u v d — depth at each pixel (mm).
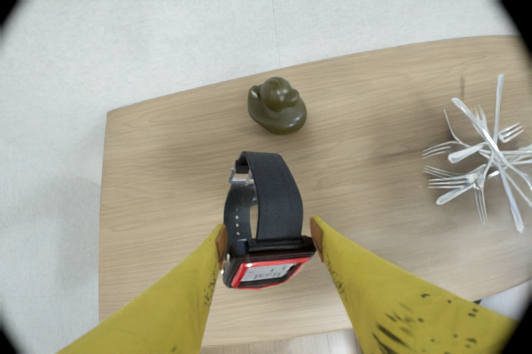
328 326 303
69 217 642
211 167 394
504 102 354
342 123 384
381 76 399
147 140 428
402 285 65
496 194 317
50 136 506
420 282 65
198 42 362
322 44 398
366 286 70
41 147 537
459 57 390
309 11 339
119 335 56
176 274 86
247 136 401
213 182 386
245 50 390
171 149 415
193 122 425
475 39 396
